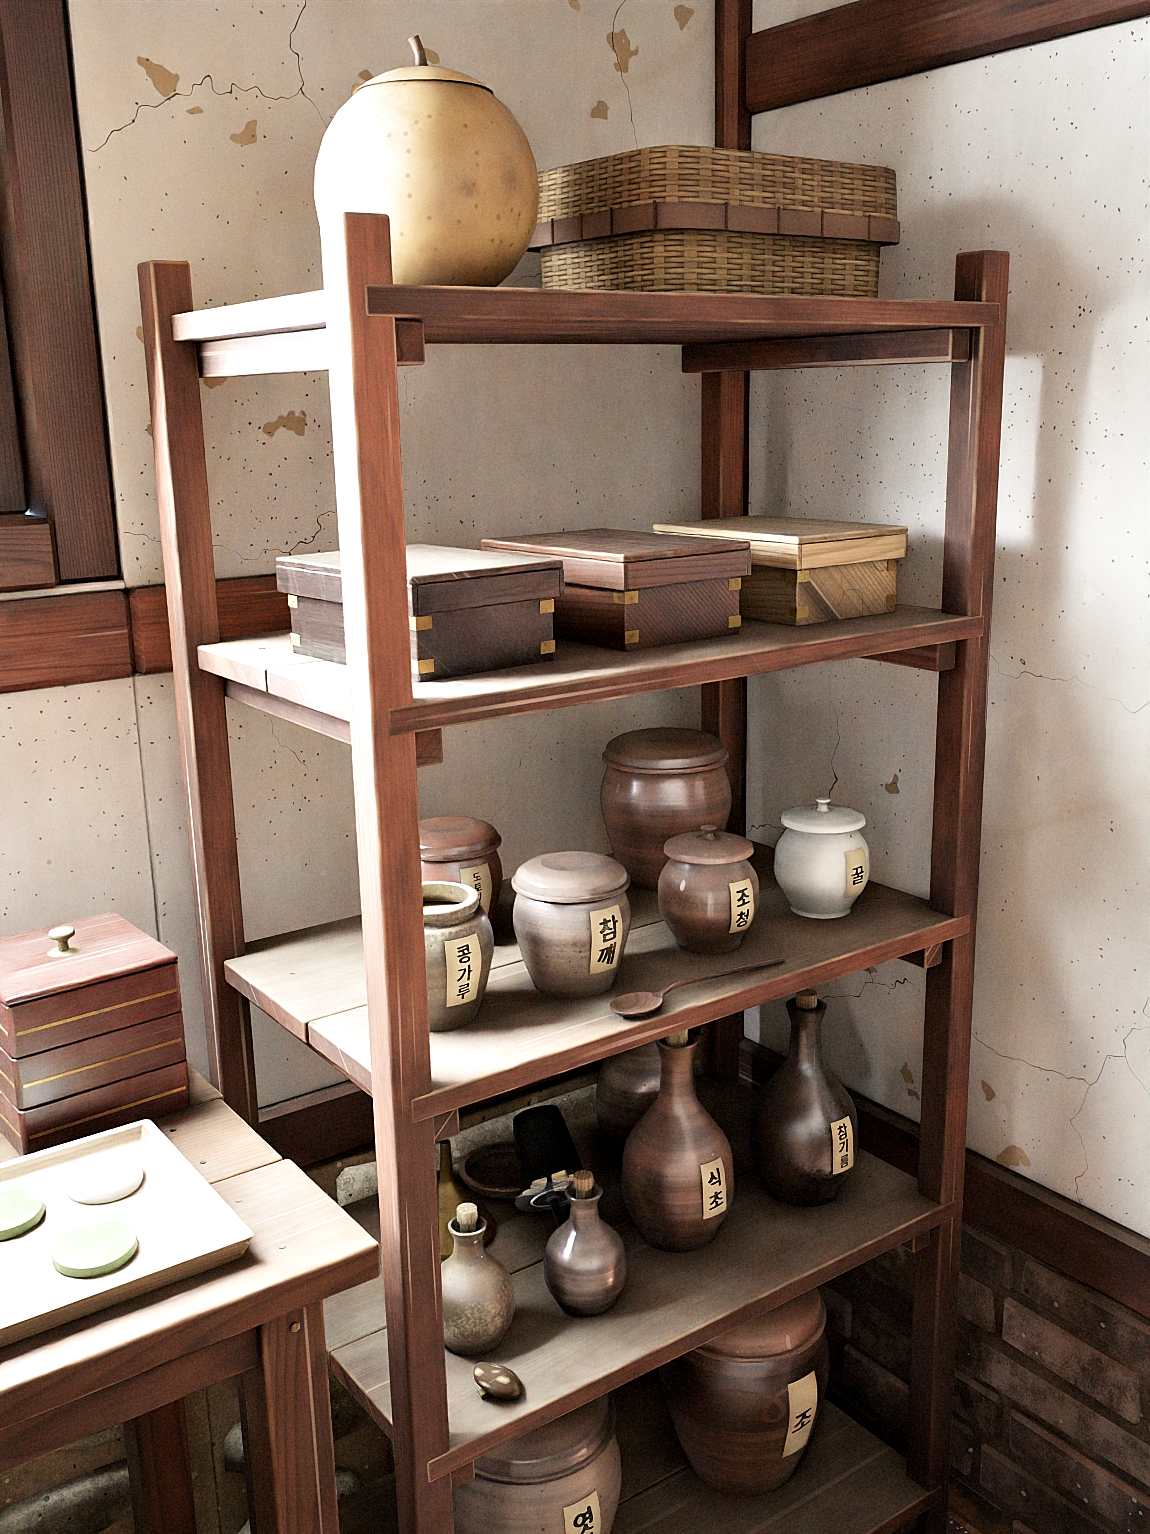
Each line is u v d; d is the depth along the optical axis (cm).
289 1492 118.5
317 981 147.6
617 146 175.7
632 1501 179.3
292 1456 118.1
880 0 161.7
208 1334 107.9
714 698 189.1
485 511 174.4
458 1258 144.5
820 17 169.1
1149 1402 163.2
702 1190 158.1
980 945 173.5
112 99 141.0
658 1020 137.3
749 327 137.0
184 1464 157.1
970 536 151.2
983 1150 178.3
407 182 118.6
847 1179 176.1
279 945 157.7
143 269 137.4
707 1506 178.2
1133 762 152.5
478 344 169.6
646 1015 137.7
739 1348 171.8
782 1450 176.1
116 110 141.4
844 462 179.1
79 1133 131.7
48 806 150.2
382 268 106.7
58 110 138.8
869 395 174.1
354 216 104.7
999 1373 180.7
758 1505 178.2
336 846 171.0
